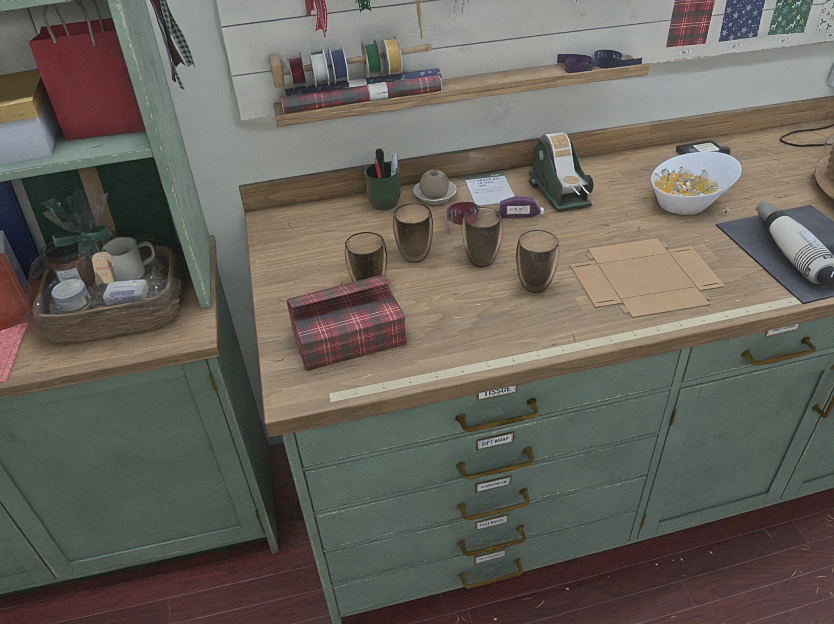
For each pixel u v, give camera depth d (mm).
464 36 1635
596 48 1732
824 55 1925
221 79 1585
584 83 1808
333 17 1539
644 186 1792
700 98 1919
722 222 1652
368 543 1604
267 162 1737
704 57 1842
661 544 2001
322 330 1313
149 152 1337
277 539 2053
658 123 1914
